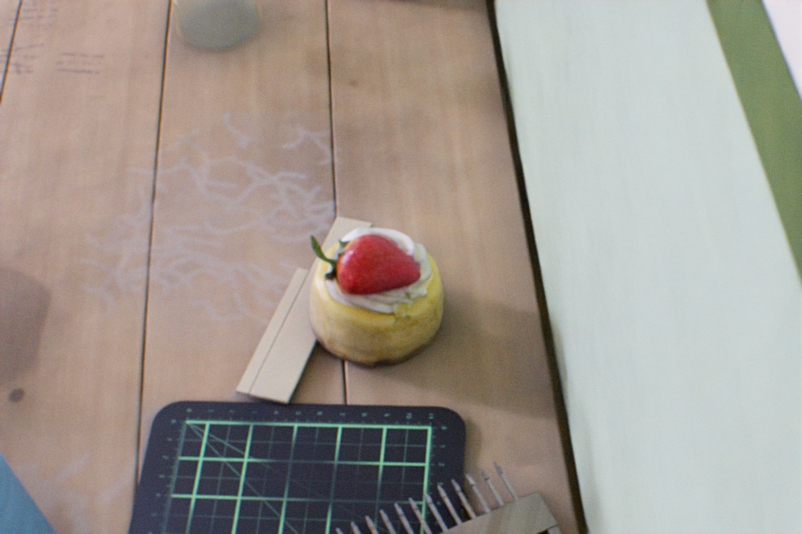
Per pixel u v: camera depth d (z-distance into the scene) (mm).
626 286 553
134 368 822
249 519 755
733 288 374
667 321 473
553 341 852
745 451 377
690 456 455
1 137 947
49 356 826
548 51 736
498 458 789
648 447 537
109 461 780
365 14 1038
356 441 790
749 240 351
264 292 862
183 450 782
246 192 917
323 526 754
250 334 841
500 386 821
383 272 790
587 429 724
